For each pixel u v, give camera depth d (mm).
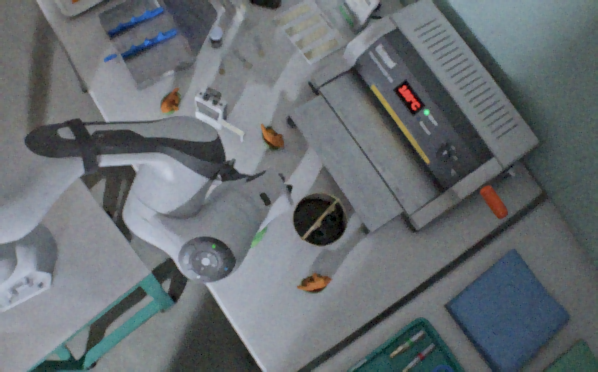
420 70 1192
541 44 1081
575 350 1205
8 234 629
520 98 1224
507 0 1096
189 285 2043
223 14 1346
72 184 1295
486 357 1179
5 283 1139
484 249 1267
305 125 1241
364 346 1177
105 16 1299
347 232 1238
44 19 2258
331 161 1225
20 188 614
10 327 1194
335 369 1159
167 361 1964
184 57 1306
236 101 1290
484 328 1188
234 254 745
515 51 1158
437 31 1224
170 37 1314
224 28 1337
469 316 1189
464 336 1205
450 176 1178
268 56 1329
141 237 780
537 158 1280
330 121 1250
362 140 1246
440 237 1258
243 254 768
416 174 1239
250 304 1176
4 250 890
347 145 1239
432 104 1178
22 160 621
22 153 626
